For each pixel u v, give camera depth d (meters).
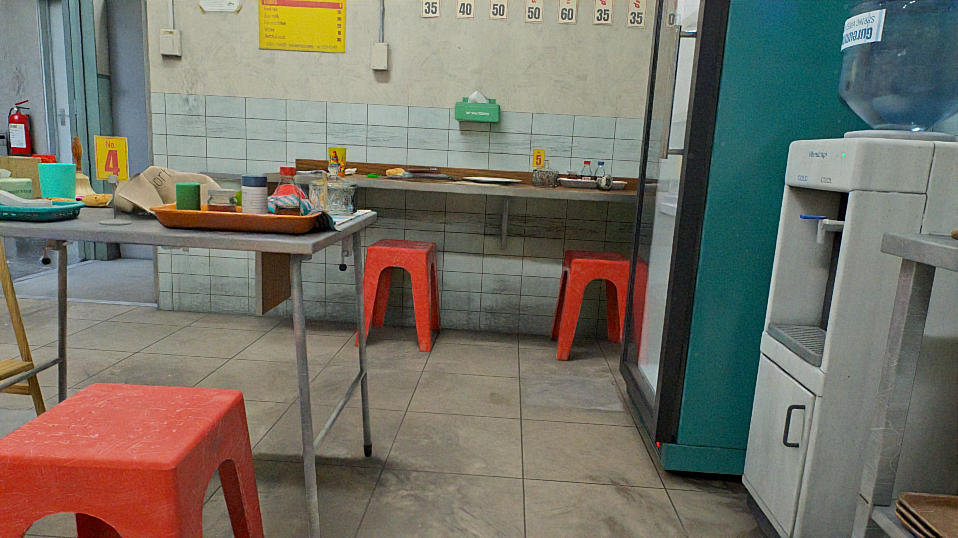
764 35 1.556
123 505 0.852
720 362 1.716
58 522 1.438
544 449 1.930
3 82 5.577
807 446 1.345
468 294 3.147
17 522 0.851
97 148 1.199
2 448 0.856
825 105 1.581
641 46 2.896
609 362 2.794
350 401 2.209
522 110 2.970
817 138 1.597
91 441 0.895
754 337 1.699
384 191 3.068
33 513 0.850
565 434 2.043
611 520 1.570
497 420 2.121
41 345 2.600
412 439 1.947
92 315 3.063
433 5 2.895
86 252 4.370
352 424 2.028
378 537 1.449
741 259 1.661
